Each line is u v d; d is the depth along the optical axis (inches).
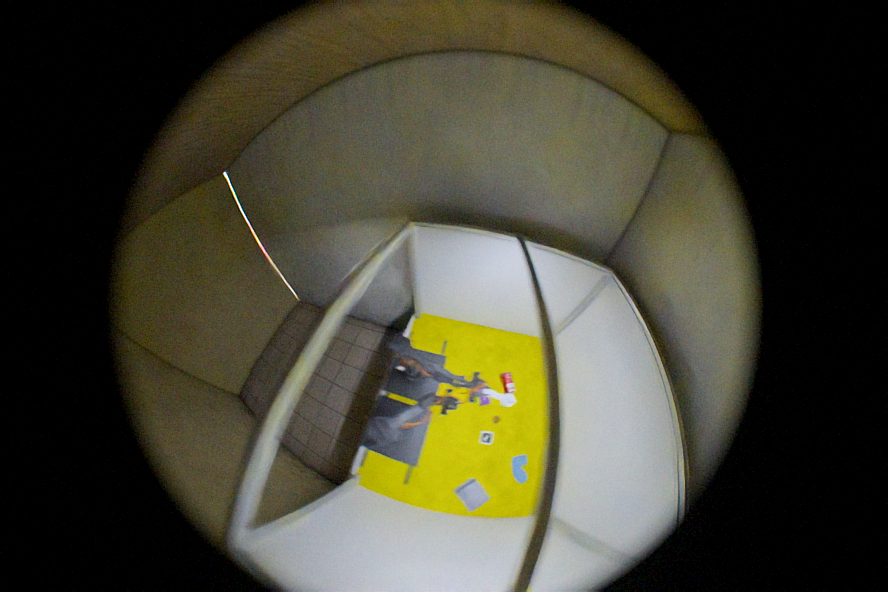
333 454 44.05
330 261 57.29
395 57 8.32
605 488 8.28
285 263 67.22
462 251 34.63
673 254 9.26
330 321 14.77
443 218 35.50
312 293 84.08
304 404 56.08
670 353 9.16
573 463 18.57
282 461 30.05
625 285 20.23
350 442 48.87
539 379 40.87
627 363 16.79
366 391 64.54
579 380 29.11
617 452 10.80
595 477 11.61
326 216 40.90
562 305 37.08
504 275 36.23
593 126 10.25
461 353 47.36
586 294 31.69
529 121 14.94
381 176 29.84
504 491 21.82
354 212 38.62
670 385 6.72
